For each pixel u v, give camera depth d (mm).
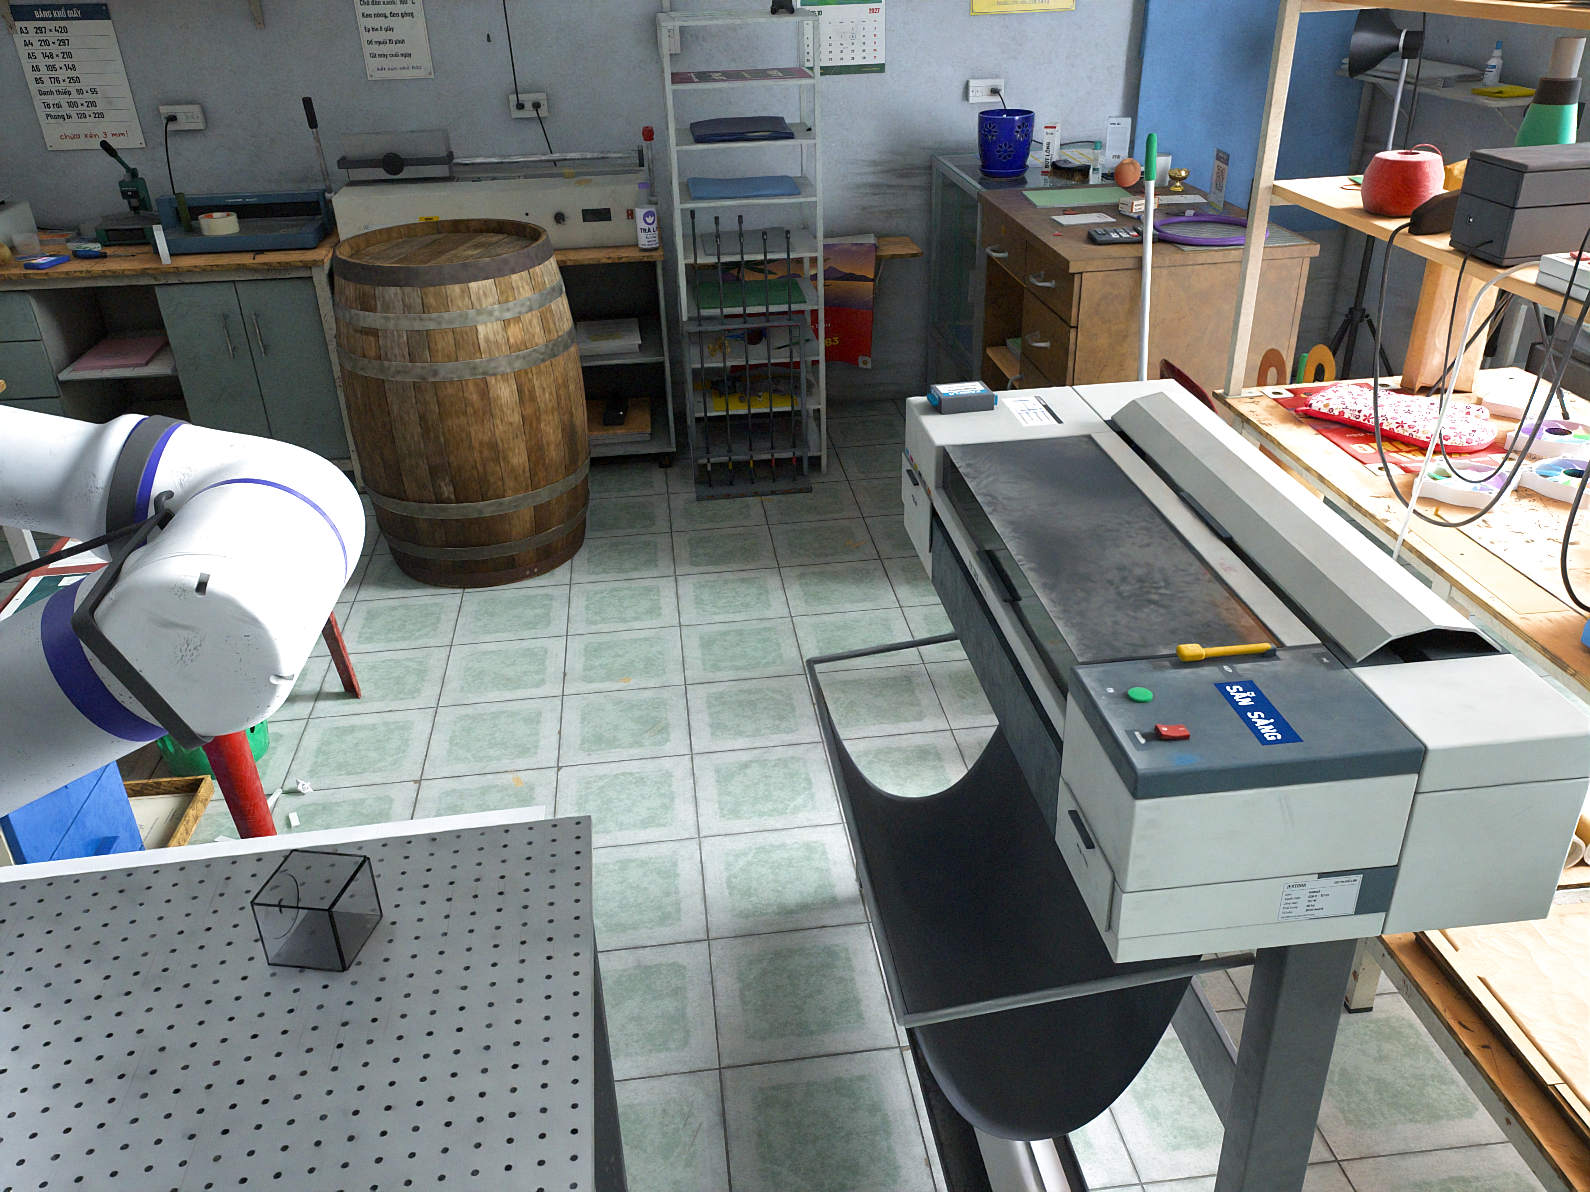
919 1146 1965
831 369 4874
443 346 3281
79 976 1208
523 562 3642
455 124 4316
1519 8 1582
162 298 3930
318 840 1377
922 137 4518
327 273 3956
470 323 3277
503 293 3305
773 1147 1971
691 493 4208
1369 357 4784
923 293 4780
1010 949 1907
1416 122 4399
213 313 3968
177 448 928
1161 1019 1576
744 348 4214
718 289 4227
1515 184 1623
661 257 4008
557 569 3742
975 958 1911
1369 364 4787
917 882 2040
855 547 3814
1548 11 1534
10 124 4166
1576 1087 1753
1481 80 4035
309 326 4020
